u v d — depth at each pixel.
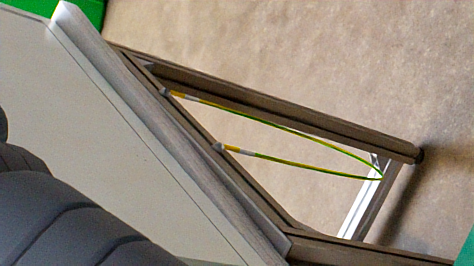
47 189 0.132
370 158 1.766
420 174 1.809
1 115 0.206
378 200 1.782
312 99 2.125
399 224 1.810
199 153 1.034
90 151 0.897
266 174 2.166
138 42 2.826
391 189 1.855
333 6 2.172
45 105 0.963
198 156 1.019
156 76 1.371
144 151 0.981
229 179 0.980
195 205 0.899
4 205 0.127
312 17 2.219
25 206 0.128
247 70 2.352
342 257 0.932
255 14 2.403
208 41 2.531
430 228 1.749
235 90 1.464
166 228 0.805
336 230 1.936
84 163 0.857
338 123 1.632
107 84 1.168
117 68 1.189
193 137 1.065
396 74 1.945
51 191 0.132
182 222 0.838
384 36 2.009
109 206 0.788
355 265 0.949
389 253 1.011
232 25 2.467
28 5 2.838
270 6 2.363
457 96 1.800
